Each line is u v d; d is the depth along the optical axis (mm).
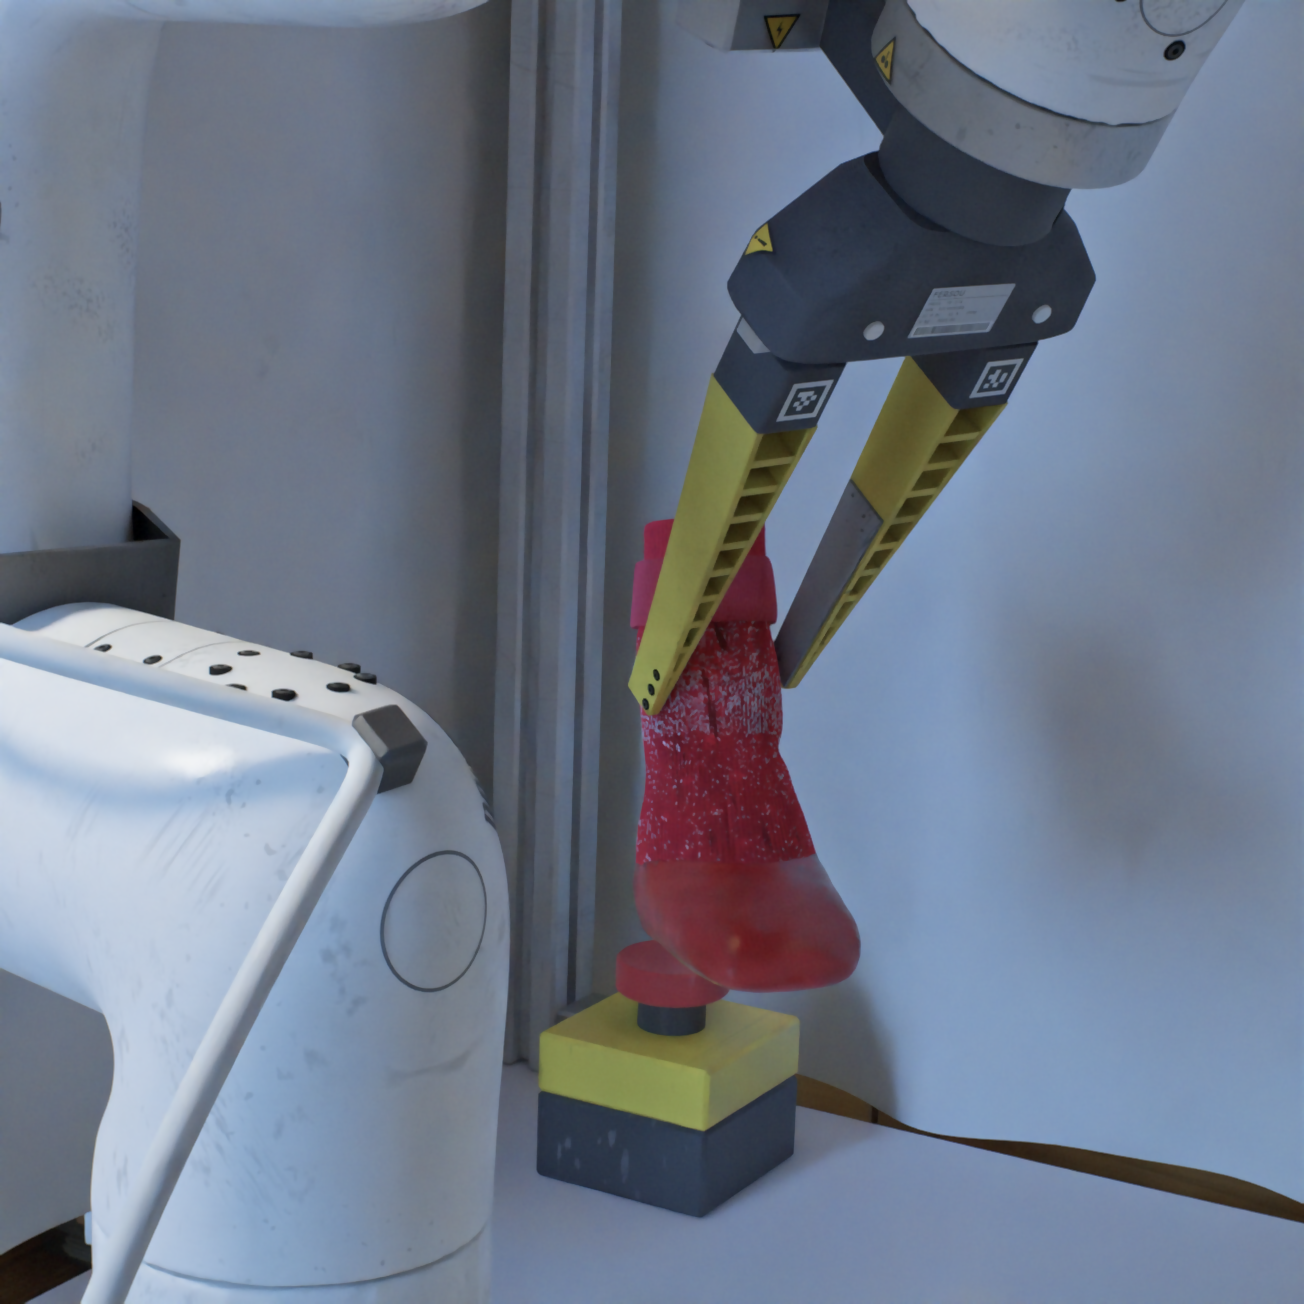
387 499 1066
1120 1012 1064
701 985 1020
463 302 1100
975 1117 1086
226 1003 484
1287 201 983
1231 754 1029
